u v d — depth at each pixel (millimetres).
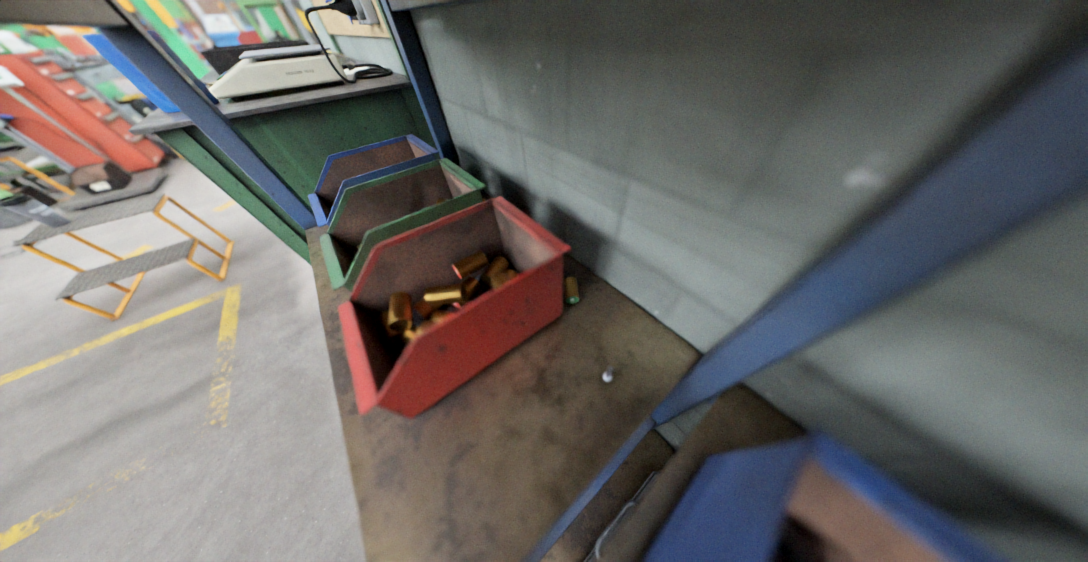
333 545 723
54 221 1251
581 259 589
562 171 476
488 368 426
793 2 176
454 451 347
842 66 174
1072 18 118
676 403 490
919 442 252
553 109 411
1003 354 184
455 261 494
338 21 1163
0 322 1375
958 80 146
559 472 325
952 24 139
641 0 244
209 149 634
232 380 1081
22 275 1648
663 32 244
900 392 243
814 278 209
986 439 213
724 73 224
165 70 468
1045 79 108
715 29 214
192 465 874
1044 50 126
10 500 832
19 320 1378
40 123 2229
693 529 228
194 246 1464
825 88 185
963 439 225
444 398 396
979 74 141
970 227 140
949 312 193
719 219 293
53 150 2363
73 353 1214
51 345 1253
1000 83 138
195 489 828
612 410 372
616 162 367
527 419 369
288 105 662
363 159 707
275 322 1283
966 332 192
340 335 485
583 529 623
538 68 391
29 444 946
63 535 766
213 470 861
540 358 433
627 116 317
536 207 632
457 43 531
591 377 407
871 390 261
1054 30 122
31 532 775
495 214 485
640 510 297
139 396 1052
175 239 1852
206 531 757
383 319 435
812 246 238
